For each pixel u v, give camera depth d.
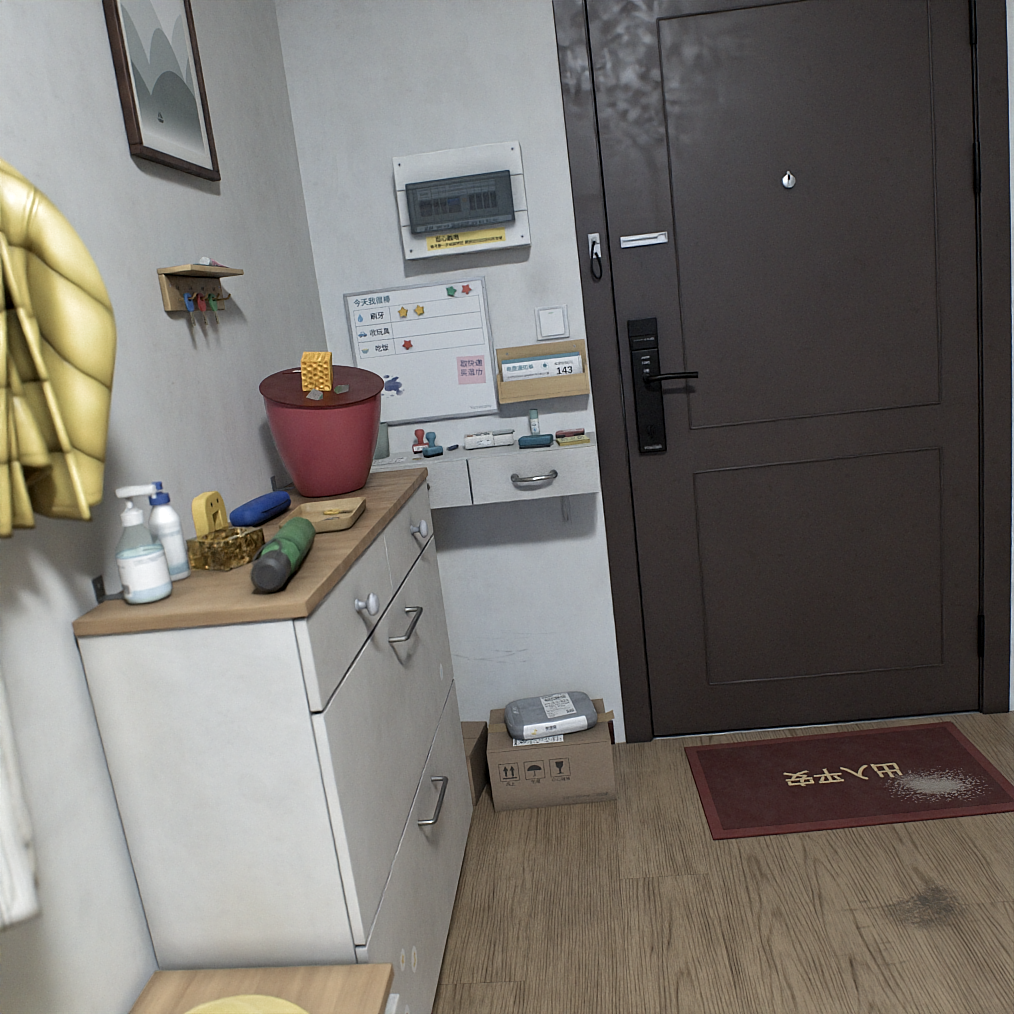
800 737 2.476
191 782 1.144
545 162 2.250
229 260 1.766
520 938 1.824
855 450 2.354
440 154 2.184
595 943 1.783
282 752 1.124
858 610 2.451
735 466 2.387
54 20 1.205
